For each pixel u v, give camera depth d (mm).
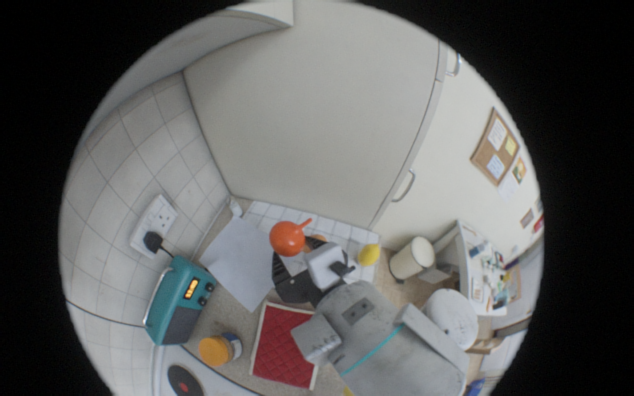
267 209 540
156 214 251
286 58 128
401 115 167
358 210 435
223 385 259
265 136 309
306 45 97
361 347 100
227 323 360
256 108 242
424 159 575
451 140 381
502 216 382
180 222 369
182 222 377
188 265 287
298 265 441
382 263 1368
